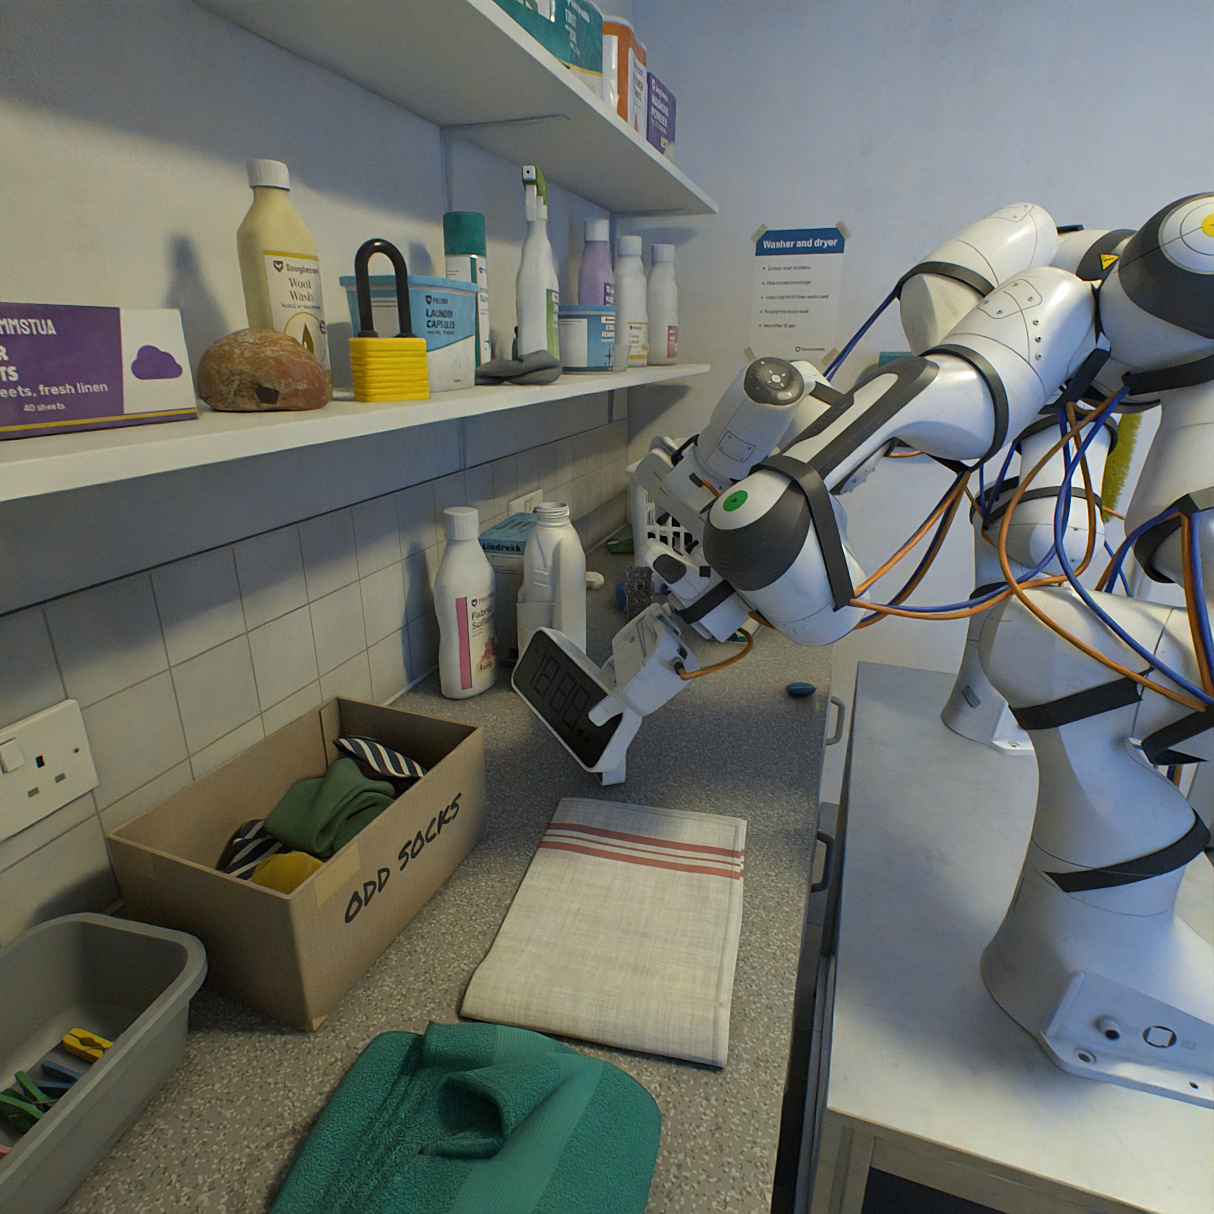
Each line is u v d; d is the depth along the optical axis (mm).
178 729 736
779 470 612
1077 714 582
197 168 693
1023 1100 599
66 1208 452
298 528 864
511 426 1382
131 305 647
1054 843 628
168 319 504
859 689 1308
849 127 1680
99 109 602
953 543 1891
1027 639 602
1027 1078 617
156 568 691
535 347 1094
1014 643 610
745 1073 537
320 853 644
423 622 1151
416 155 1010
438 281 782
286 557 851
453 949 646
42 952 554
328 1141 461
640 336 1601
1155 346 623
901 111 1639
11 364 417
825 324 1824
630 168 1302
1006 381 634
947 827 936
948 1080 615
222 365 574
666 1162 479
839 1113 592
